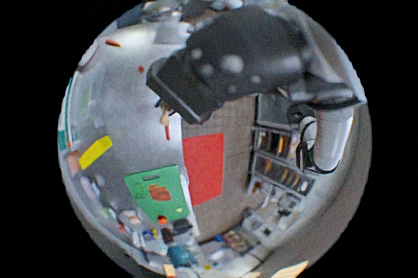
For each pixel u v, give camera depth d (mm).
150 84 91
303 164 162
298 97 63
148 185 392
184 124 1340
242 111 1882
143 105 321
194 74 70
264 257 1682
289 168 1416
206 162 1711
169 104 117
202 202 1914
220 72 54
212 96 94
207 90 84
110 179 271
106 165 255
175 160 463
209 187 1899
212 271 1316
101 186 228
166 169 433
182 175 503
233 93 72
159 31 204
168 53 295
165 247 459
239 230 3488
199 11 534
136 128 327
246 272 1064
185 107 116
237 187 2501
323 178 1156
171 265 275
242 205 3134
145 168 383
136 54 212
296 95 63
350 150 503
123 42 124
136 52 206
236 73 53
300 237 1117
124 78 229
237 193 2610
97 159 218
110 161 269
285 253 954
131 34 122
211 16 826
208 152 1668
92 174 190
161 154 417
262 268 910
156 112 361
